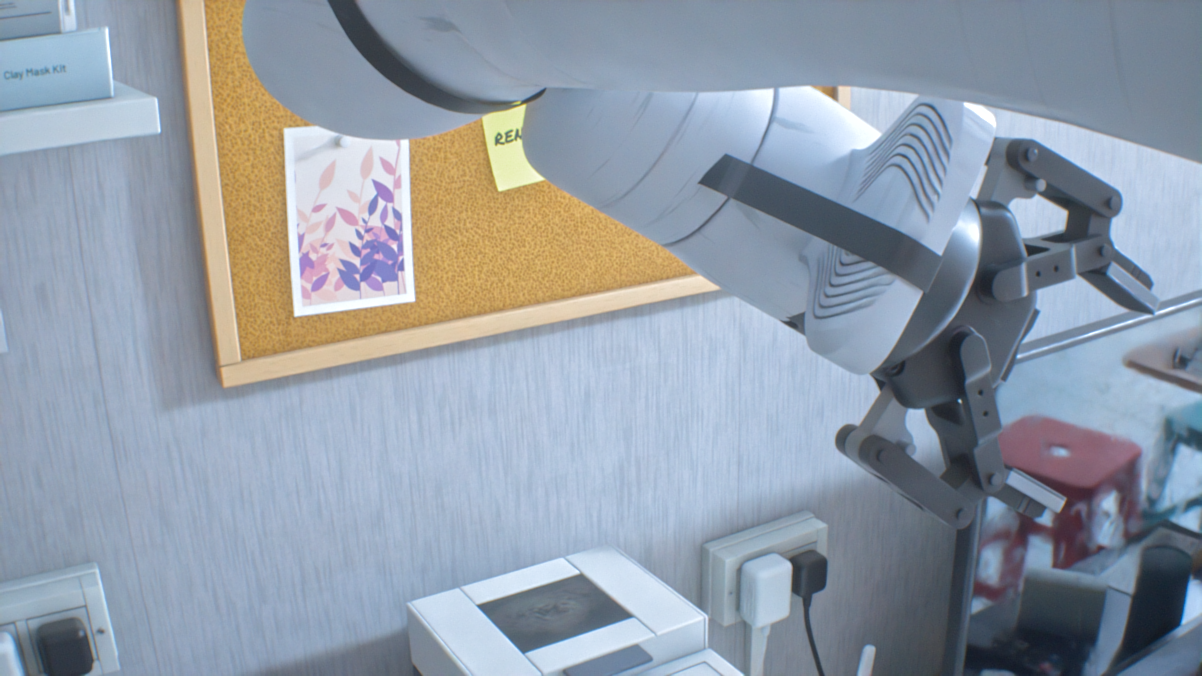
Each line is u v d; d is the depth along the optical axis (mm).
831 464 1116
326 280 805
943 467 1203
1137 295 443
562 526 975
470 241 858
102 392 760
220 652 847
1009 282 410
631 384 974
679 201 357
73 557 774
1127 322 1018
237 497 826
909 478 419
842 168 362
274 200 778
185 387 789
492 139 844
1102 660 1148
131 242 747
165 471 795
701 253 374
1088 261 430
